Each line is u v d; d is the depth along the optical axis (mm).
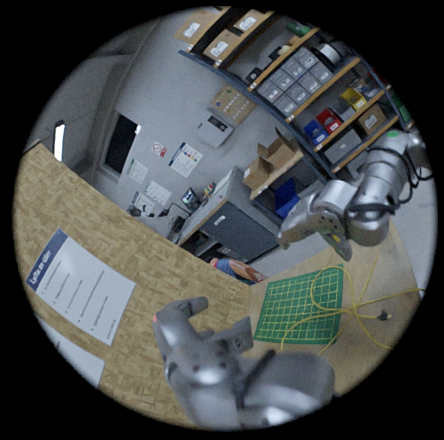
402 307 218
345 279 405
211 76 1551
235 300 666
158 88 1690
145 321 440
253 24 822
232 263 1194
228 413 59
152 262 556
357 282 367
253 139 1978
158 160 2371
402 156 148
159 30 1147
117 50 1227
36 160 397
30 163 373
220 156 2197
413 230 816
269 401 52
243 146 2059
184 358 100
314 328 390
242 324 190
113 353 328
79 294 357
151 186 2681
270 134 1897
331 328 349
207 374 80
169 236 2954
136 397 276
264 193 2340
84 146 2241
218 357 96
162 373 370
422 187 822
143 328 424
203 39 1075
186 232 2343
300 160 2023
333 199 190
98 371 266
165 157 2324
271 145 1860
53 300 293
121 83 1629
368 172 181
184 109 1853
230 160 2211
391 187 150
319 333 368
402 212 966
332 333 337
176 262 609
